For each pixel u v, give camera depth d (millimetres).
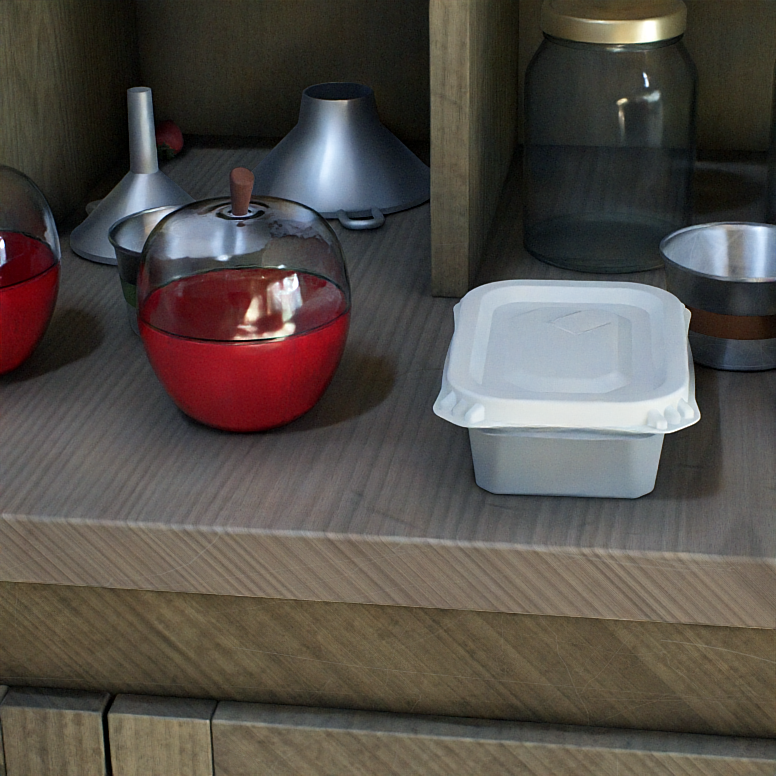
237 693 988
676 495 905
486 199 1207
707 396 1005
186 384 947
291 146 1290
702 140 1394
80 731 984
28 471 937
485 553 867
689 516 886
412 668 967
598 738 951
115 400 1011
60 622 986
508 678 961
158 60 1430
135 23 1414
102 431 977
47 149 1232
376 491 913
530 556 864
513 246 1213
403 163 1292
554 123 1405
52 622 987
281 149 1297
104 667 993
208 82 1431
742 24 1358
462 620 952
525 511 892
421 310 1119
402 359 1054
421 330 1091
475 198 1143
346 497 908
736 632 932
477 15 1108
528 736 954
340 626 963
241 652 978
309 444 960
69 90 1270
